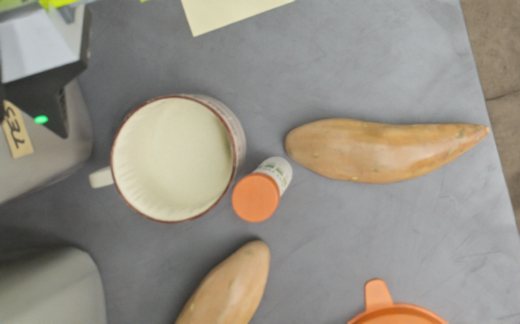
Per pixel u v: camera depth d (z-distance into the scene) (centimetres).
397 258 63.2
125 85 64.4
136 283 63.0
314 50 64.7
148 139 62.7
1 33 24.6
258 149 64.0
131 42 64.8
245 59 64.6
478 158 63.9
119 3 65.0
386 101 64.3
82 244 63.3
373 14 65.0
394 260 63.2
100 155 63.9
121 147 57.5
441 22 64.9
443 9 65.0
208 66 64.6
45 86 27.3
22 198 63.6
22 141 50.6
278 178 56.7
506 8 153.2
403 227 63.4
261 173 54.2
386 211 63.5
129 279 63.0
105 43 64.7
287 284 63.0
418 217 63.5
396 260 63.2
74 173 63.8
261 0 65.0
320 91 64.4
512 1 153.3
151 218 55.6
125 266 63.1
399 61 64.6
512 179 150.2
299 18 64.9
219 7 64.9
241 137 59.7
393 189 63.7
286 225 63.4
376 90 64.4
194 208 58.7
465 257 63.2
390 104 64.3
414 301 62.9
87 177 63.8
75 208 63.5
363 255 63.2
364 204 63.6
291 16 65.0
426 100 64.3
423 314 62.0
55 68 26.7
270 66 64.6
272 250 63.3
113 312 62.8
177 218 56.0
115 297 62.9
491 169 63.8
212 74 64.5
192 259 63.2
